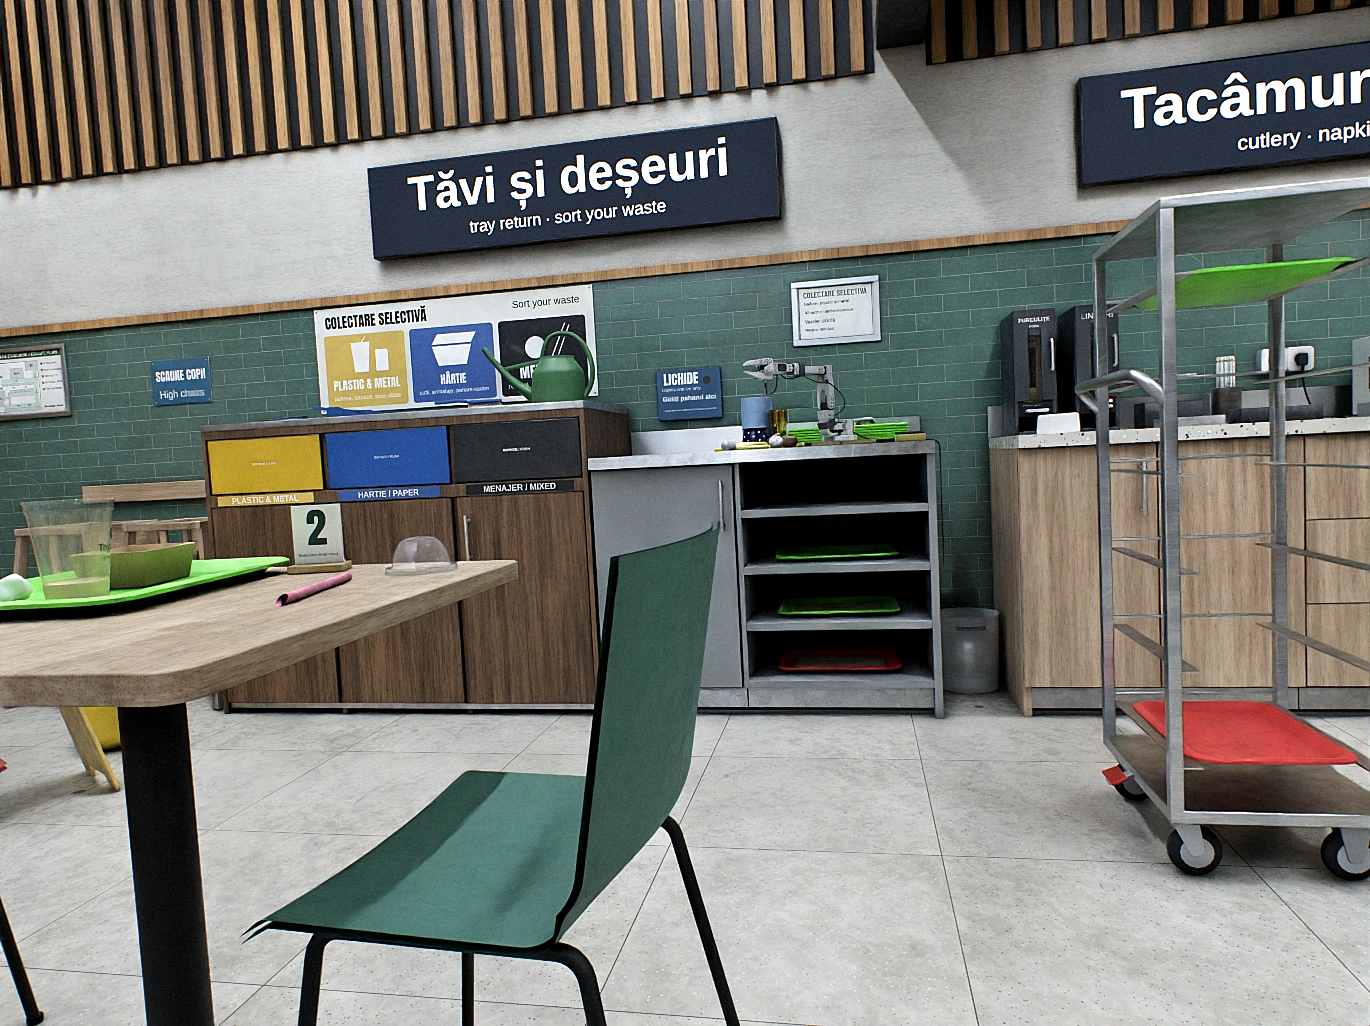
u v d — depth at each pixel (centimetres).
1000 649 324.0
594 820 76.4
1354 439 256.1
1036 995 139.7
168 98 385.7
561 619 307.1
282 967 159.0
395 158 371.1
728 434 350.8
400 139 370.1
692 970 151.4
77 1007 150.0
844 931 161.2
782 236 342.8
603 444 322.0
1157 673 270.8
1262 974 142.0
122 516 408.5
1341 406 308.6
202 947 108.6
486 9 358.5
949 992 141.6
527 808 110.7
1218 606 266.2
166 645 76.7
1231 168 306.9
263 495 326.0
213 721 326.5
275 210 383.4
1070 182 321.7
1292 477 259.9
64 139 397.1
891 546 313.3
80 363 407.0
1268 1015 132.0
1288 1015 131.8
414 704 322.2
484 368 368.9
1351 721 261.0
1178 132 309.1
